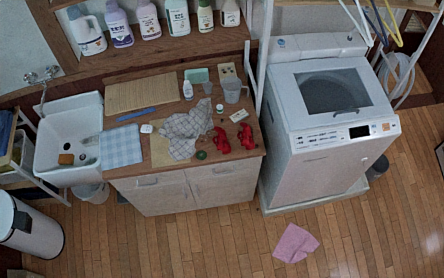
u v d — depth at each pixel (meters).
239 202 2.062
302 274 1.891
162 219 2.097
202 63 1.600
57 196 1.932
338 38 1.432
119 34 1.146
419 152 2.287
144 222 2.086
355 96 1.475
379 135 1.252
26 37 1.160
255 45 1.549
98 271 1.905
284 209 1.983
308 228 2.043
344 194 2.011
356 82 1.438
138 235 2.040
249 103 1.511
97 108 1.712
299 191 1.750
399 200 2.099
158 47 1.207
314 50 1.391
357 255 1.926
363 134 1.247
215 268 1.932
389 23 1.442
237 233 2.044
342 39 1.430
